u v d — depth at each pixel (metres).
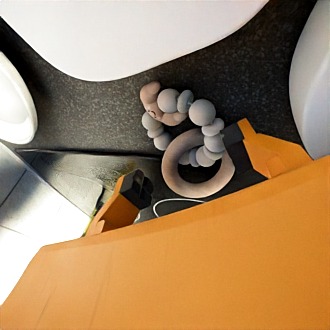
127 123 0.150
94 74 0.072
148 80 0.110
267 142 0.058
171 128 0.140
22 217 0.350
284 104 0.090
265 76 0.082
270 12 0.061
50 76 0.126
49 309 0.052
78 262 0.061
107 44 0.057
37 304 0.058
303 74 0.053
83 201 0.391
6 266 0.320
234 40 0.073
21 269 0.347
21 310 0.061
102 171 0.227
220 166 0.149
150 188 0.110
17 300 0.068
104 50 0.060
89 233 0.085
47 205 0.418
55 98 0.147
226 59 0.083
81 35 0.056
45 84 0.135
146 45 0.055
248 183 0.155
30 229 0.369
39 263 0.079
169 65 0.097
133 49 0.058
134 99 0.126
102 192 0.294
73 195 0.380
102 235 0.065
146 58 0.060
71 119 0.167
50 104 0.156
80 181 0.287
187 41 0.051
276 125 0.104
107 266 0.051
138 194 0.097
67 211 0.485
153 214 0.303
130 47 0.057
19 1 0.053
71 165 0.245
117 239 0.058
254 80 0.086
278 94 0.087
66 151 0.220
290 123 0.098
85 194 0.339
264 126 0.108
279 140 0.055
